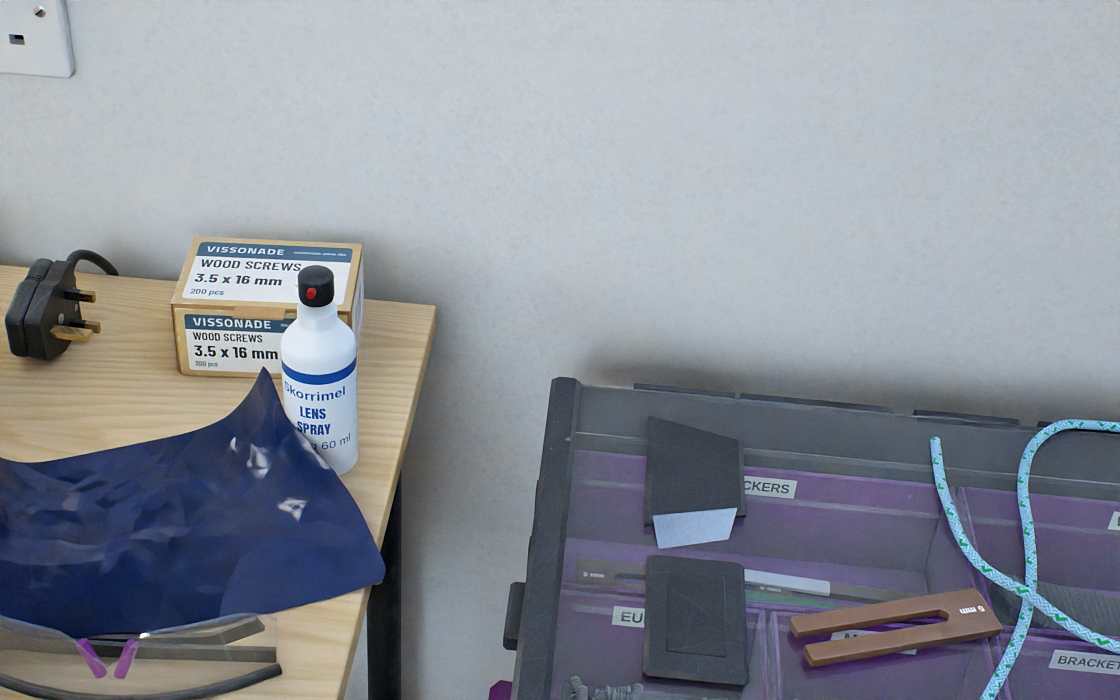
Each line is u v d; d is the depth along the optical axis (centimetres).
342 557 73.1
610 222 90.4
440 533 106.8
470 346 96.8
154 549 73.0
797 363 95.5
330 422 75.7
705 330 94.5
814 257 90.7
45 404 81.9
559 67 84.6
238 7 84.0
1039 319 92.1
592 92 85.4
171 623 68.6
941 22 81.2
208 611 69.7
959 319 92.5
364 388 84.8
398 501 97.6
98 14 84.9
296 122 88.0
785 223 89.5
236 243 87.0
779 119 85.4
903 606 71.3
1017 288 90.9
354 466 79.2
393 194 90.4
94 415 81.4
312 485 75.9
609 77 84.7
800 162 87.0
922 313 92.5
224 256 85.8
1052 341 93.0
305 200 91.2
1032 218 87.9
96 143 90.0
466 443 101.6
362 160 89.2
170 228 93.2
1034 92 83.2
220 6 84.0
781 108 85.0
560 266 92.6
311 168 89.8
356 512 74.9
